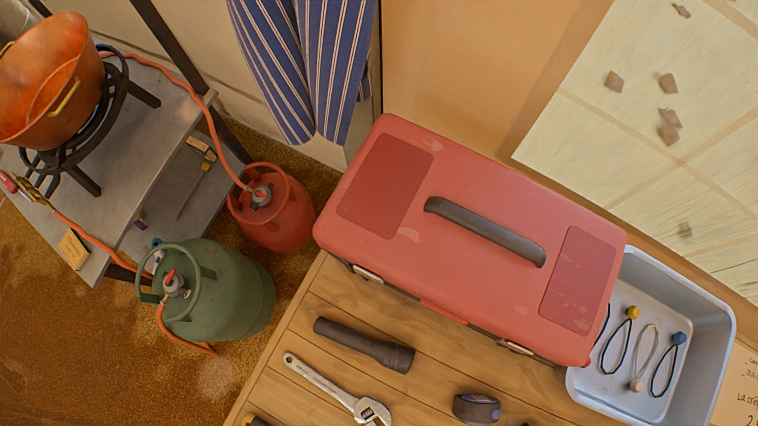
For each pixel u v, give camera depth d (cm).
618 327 57.6
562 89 52.4
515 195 46.8
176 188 131.5
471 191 47.0
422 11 53.3
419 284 44.0
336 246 45.7
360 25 41.0
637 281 58.0
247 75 108.3
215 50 102.3
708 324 53.4
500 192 46.9
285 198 106.4
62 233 83.4
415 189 46.9
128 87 81.4
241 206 117.6
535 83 55.0
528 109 61.2
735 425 51.0
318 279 62.0
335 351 58.7
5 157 91.5
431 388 56.8
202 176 132.6
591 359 57.0
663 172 53.9
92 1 107.7
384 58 69.3
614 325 58.5
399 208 46.2
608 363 56.7
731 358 55.1
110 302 134.8
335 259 62.9
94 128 79.5
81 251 79.9
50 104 58.6
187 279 90.5
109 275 87.2
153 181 87.3
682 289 51.7
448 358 58.1
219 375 127.4
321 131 68.8
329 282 61.9
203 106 91.4
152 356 128.9
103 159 89.4
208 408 123.6
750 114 33.9
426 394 56.5
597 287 43.0
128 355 128.7
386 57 68.7
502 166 48.1
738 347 55.7
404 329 59.6
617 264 44.0
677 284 51.5
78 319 132.4
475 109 70.1
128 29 118.3
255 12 42.5
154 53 130.0
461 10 49.4
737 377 53.9
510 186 47.1
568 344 41.3
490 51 54.2
